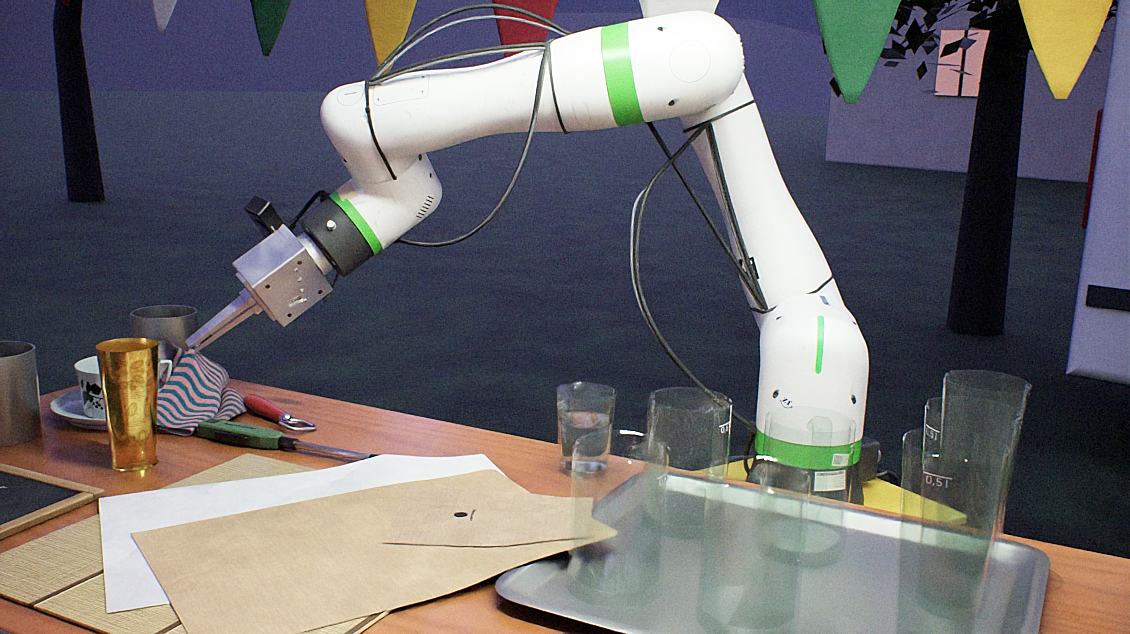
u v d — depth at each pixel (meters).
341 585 0.963
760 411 1.383
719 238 1.461
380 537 1.063
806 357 1.314
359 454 1.272
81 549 1.022
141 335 1.505
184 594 0.936
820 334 1.311
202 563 0.995
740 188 1.483
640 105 1.300
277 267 1.410
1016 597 0.983
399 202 1.458
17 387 1.294
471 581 0.972
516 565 0.991
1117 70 3.916
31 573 0.971
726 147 1.471
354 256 1.459
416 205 1.475
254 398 1.444
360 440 1.358
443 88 1.341
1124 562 1.073
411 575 0.987
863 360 1.333
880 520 1.128
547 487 1.222
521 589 0.963
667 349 1.377
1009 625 0.932
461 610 0.936
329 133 1.378
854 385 1.329
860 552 1.076
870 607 0.963
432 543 1.049
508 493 1.188
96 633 0.879
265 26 2.406
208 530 1.066
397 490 1.183
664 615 0.937
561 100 1.306
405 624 0.909
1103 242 4.028
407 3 2.225
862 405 1.352
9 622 0.892
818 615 0.945
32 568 0.980
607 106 1.302
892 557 1.066
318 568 0.992
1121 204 3.969
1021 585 1.002
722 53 1.264
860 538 1.109
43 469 1.229
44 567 0.983
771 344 1.355
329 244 1.436
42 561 0.995
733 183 1.484
